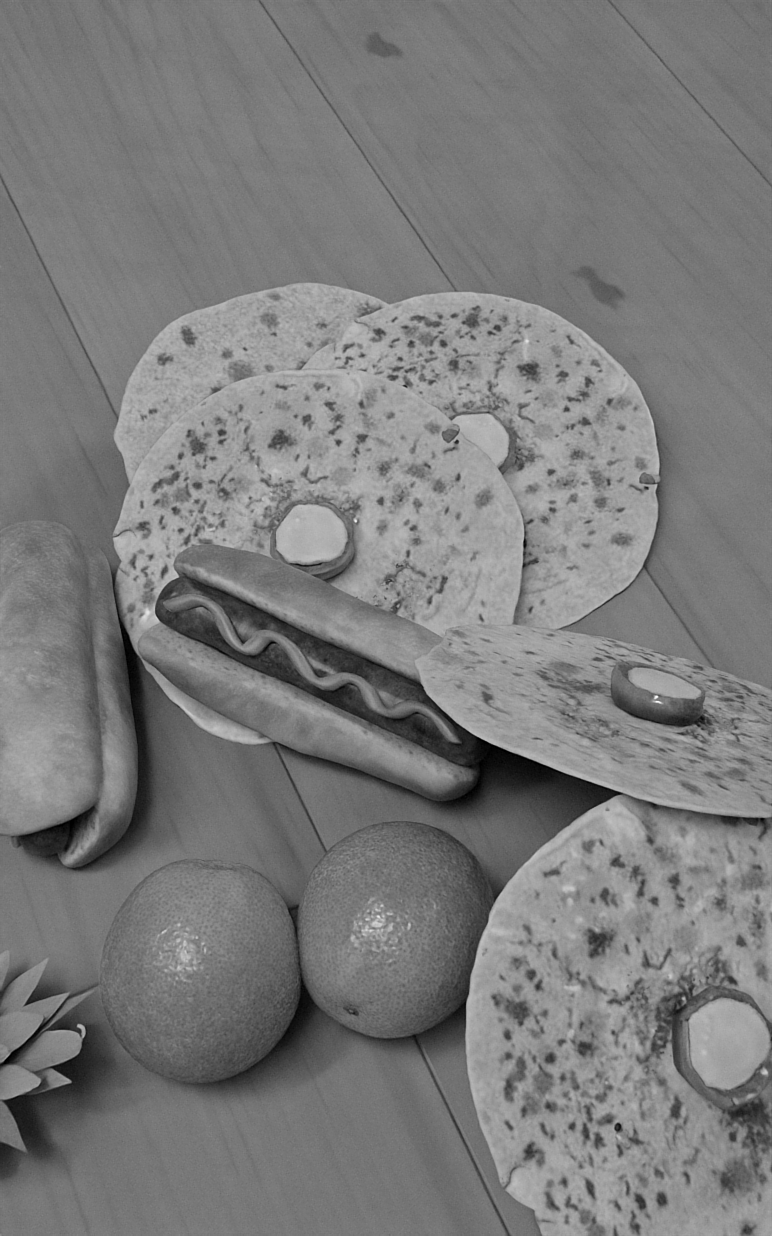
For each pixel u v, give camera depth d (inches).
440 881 25.55
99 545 33.01
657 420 34.63
